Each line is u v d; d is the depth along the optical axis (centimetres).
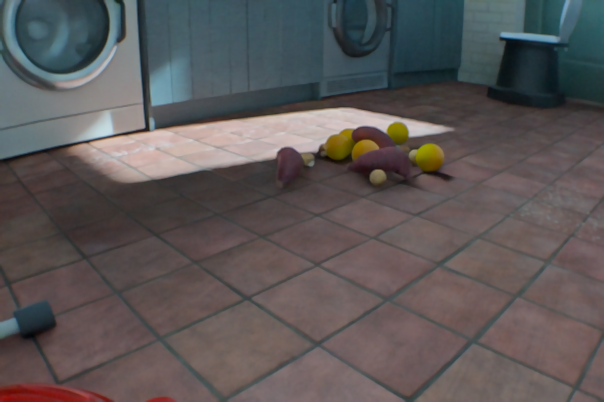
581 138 176.3
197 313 68.6
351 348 61.4
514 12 290.1
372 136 133.8
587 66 264.3
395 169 122.2
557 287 73.9
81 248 87.1
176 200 111.3
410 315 68.2
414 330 64.7
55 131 153.5
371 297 73.0
